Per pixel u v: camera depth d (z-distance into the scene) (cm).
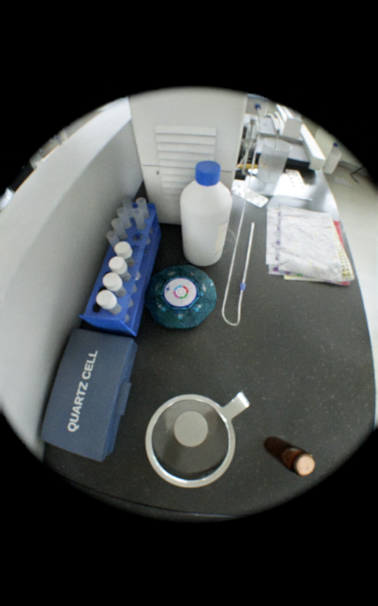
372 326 122.3
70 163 27.8
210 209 26.2
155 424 21.1
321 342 31.9
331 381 29.2
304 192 48.8
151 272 37.3
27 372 22.0
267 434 26.2
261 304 34.8
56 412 23.7
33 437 22.4
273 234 41.3
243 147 53.0
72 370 26.1
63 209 24.6
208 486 23.4
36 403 23.7
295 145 55.5
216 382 29.4
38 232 21.3
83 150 29.6
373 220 169.0
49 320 25.4
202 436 26.2
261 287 36.3
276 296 35.5
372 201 183.8
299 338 32.2
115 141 32.9
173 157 27.7
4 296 17.9
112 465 24.4
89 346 27.6
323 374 29.7
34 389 23.3
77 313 31.8
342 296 35.6
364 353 30.9
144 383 29.3
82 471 23.7
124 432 26.3
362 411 26.9
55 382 25.3
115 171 35.7
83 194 28.1
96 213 32.6
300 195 48.2
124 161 38.2
